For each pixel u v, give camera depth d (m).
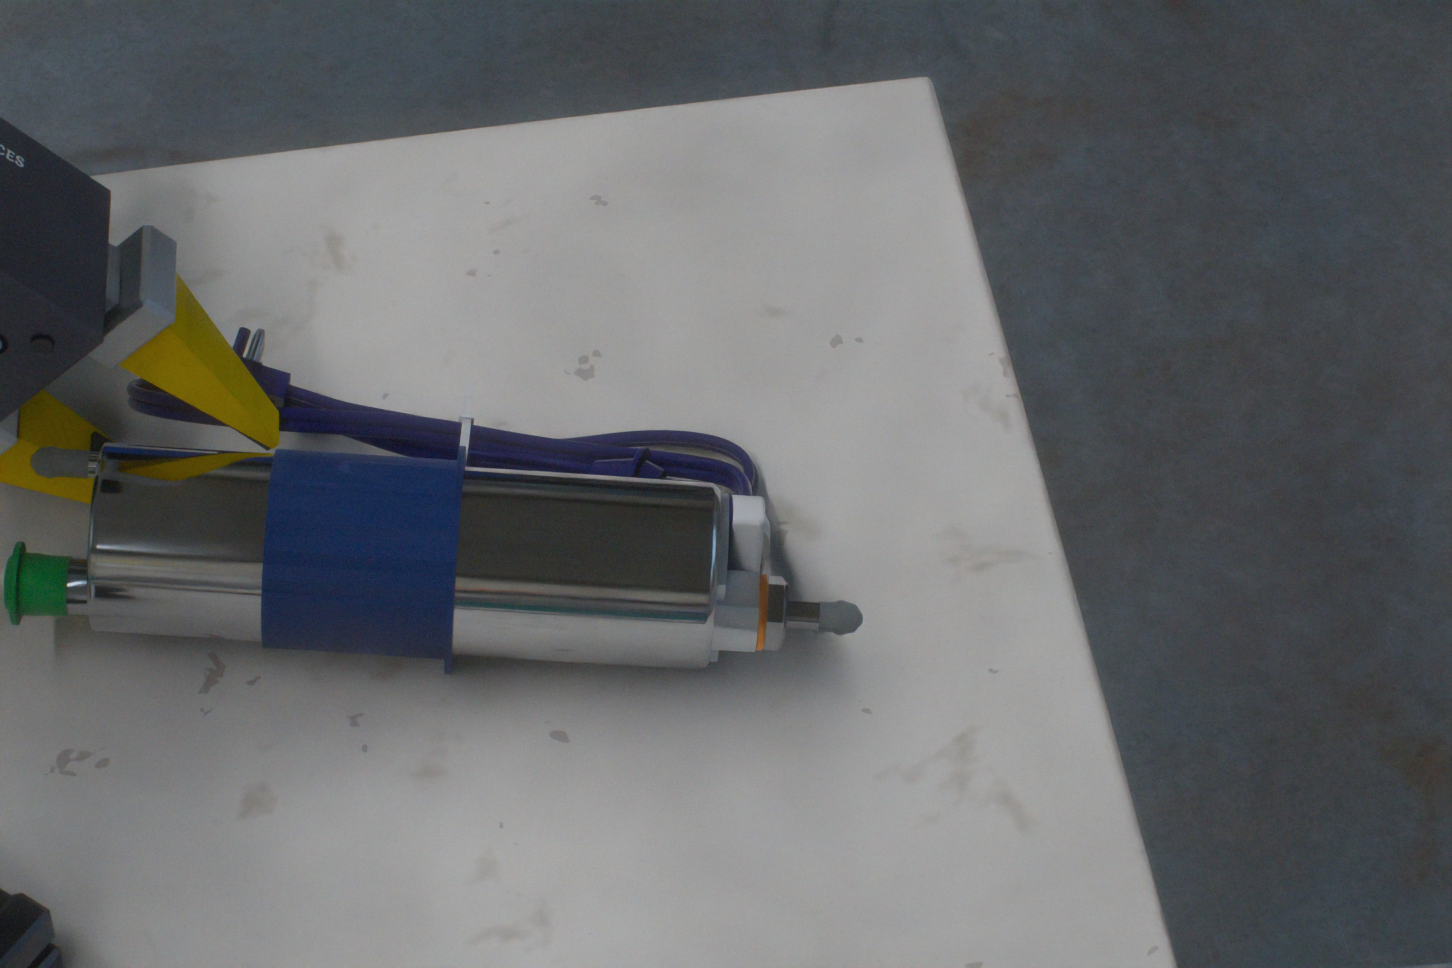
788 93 1.196
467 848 1.026
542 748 1.046
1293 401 2.080
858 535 1.090
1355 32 2.252
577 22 2.253
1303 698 1.960
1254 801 1.922
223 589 1.022
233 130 2.200
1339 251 2.146
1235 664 1.973
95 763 1.042
